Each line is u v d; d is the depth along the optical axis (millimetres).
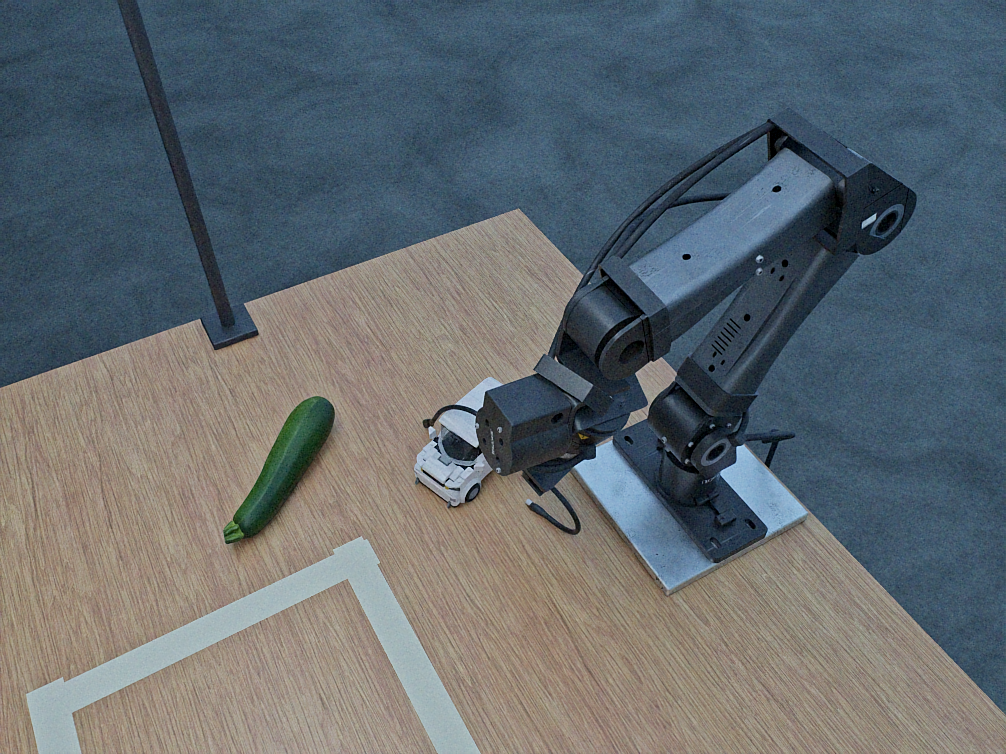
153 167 2992
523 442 700
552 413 697
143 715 818
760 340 800
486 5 3824
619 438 1008
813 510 2038
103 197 2876
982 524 2011
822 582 910
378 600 897
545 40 3604
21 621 882
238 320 1162
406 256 1269
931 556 1954
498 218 1330
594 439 749
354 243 2710
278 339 1154
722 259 680
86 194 2888
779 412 2241
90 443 1037
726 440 856
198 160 3020
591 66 3457
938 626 1840
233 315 1168
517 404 697
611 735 804
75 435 1045
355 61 3489
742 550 921
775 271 784
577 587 906
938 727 808
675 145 3075
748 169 2974
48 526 959
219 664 851
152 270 2626
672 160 3012
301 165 2998
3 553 936
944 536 1989
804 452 2153
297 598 898
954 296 2538
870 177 677
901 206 731
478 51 3542
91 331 2449
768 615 885
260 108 3250
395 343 1149
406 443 1036
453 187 2909
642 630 874
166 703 825
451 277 1238
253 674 844
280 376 1109
